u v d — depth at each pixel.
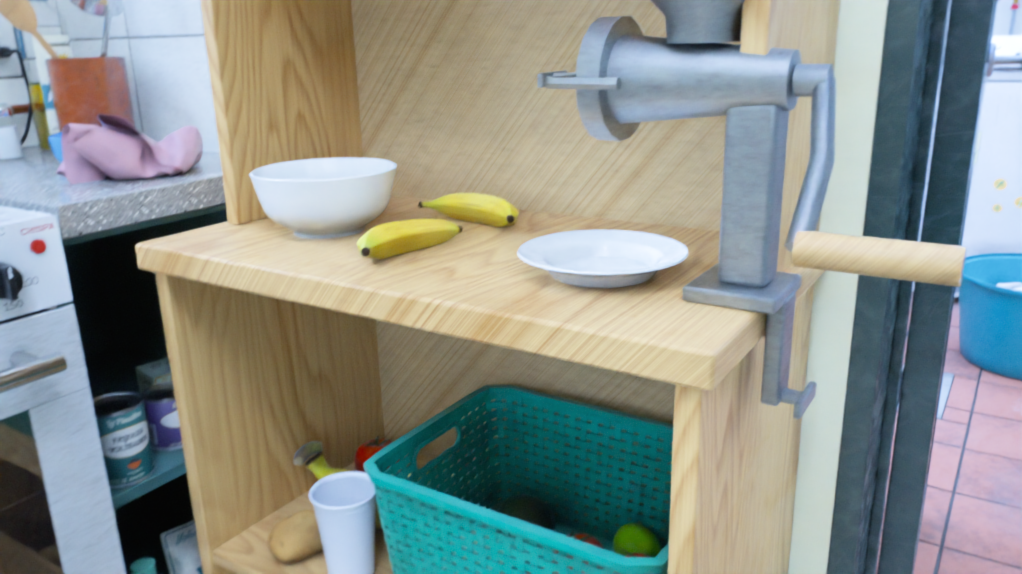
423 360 1.165
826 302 0.841
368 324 1.185
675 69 0.613
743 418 0.675
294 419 1.086
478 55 0.981
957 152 0.880
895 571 1.040
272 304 1.026
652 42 0.631
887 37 0.744
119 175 1.034
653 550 0.918
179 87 1.319
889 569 1.043
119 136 1.041
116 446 1.081
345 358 1.154
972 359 2.640
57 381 0.908
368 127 1.107
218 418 0.980
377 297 0.704
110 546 0.993
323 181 0.830
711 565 0.656
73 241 0.970
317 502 0.930
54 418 0.911
